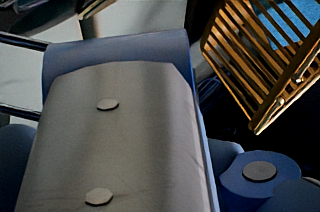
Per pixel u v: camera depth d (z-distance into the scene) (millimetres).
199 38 476
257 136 6475
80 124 58
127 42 75
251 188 115
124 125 57
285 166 120
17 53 269
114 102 60
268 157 124
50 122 60
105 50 74
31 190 51
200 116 69
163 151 53
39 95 325
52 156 54
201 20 443
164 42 74
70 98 64
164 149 54
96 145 54
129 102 61
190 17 427
